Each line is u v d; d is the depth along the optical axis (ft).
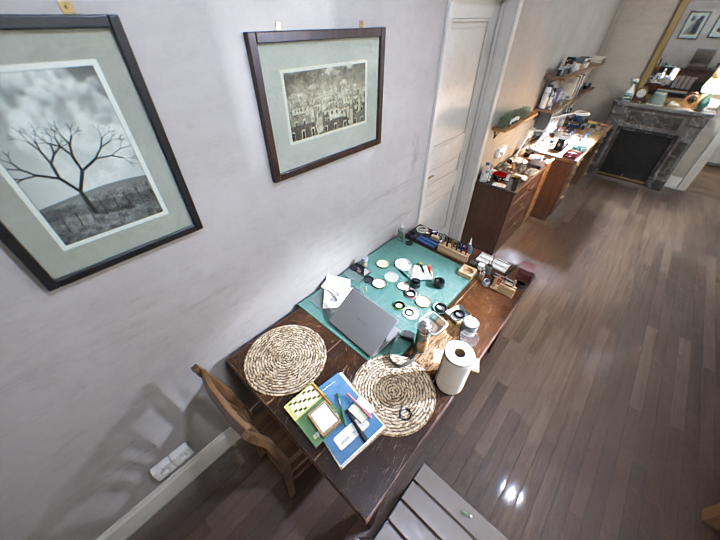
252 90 3.290
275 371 4.434
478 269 6.263
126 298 3.268
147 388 3.964
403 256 6.549
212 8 2.718
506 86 8.203
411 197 6.988
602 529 5.030
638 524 5.086
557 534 4.974
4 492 3.213
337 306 5.354
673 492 5.432
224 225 3.754
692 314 8.663
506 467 5.694
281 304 5.227
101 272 2.983
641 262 10.441
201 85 2.916
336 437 3.710
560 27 9.250
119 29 2.292
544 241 11.316
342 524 5.032
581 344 7.827
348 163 4.920
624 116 14.260
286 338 4.879
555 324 8.316
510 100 8.848
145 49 2.507
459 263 6.410
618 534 4.987
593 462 5.778
